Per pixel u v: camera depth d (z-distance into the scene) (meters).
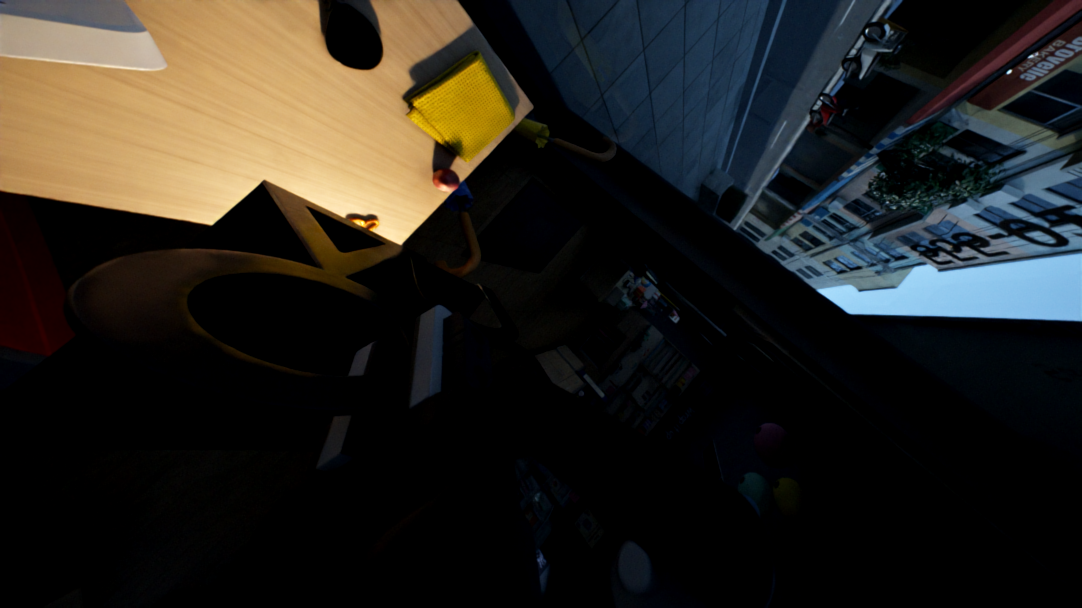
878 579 1.886
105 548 1.463
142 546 1.595
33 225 0.469
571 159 1.038
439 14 0.358
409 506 0.057
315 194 0.382
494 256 2.130
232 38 0.269
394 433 0.085
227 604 0.056
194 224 0.933
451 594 0.052
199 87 0.273
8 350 0.340
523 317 3.281
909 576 1.780
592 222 3.030
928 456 0.701
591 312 5.651
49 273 0.434
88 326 0.059
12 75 0.226
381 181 0.429
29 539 1.228
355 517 0.069
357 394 0.077
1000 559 1.432
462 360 0.086
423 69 0.380
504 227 2.002
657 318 6.966
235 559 2.238
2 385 0.348
